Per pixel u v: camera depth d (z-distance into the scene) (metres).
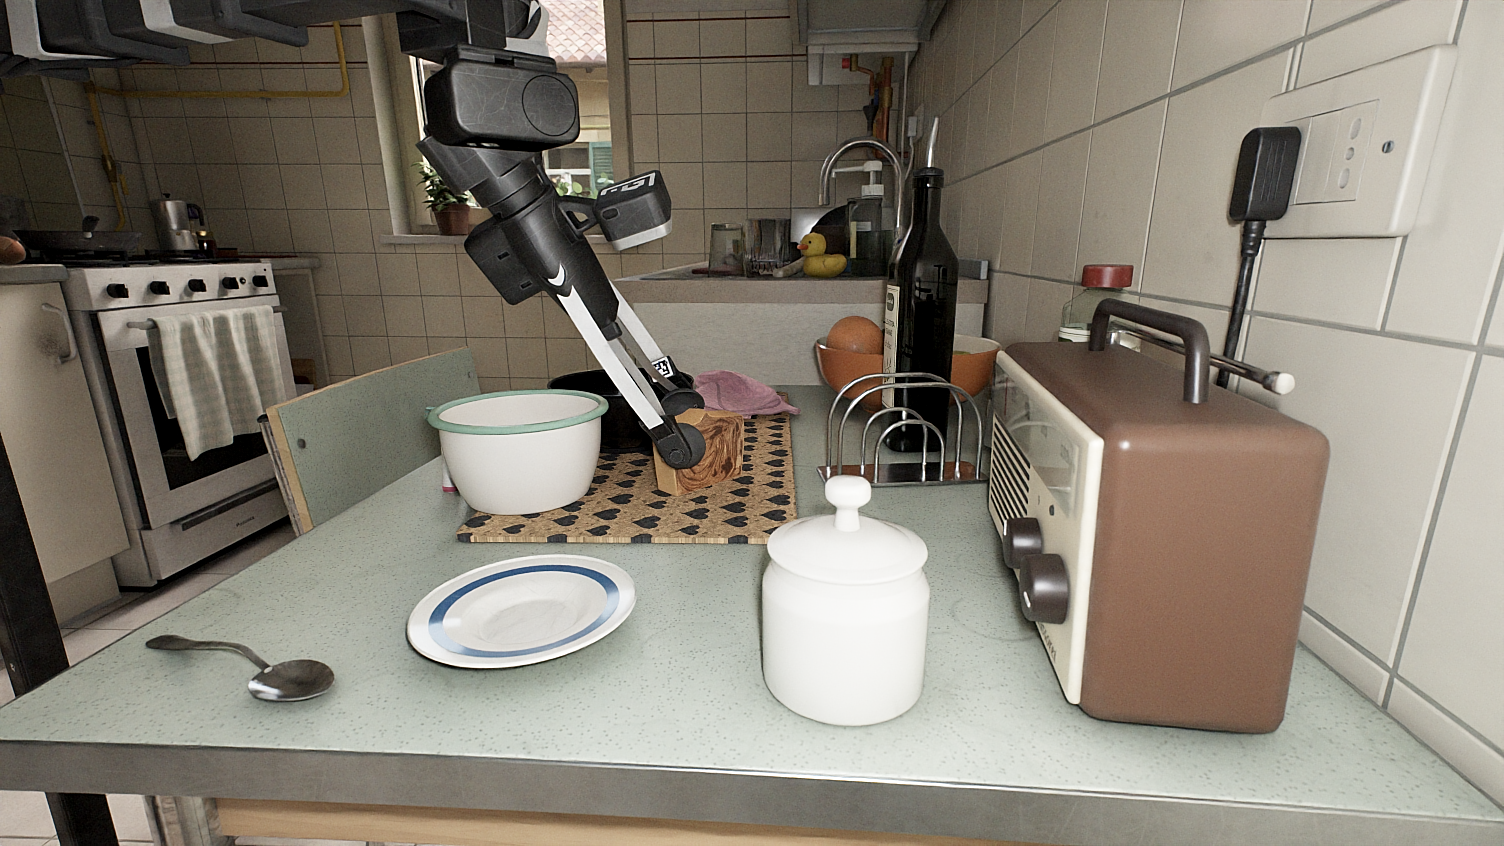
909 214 2.000
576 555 0.446
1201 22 0.506
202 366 1.980
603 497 0.583
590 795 0.298
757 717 0.321
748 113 2.356
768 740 0.307
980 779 0.285
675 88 2.354
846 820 0.291
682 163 2.413
